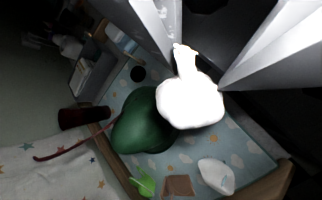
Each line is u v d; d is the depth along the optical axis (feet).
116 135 0.713
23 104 0.968
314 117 0.783
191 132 0.896
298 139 0.835
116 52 1.466
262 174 0.647
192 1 1.319
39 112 1.047
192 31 1.350
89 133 1.361
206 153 0.833
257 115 2.776
